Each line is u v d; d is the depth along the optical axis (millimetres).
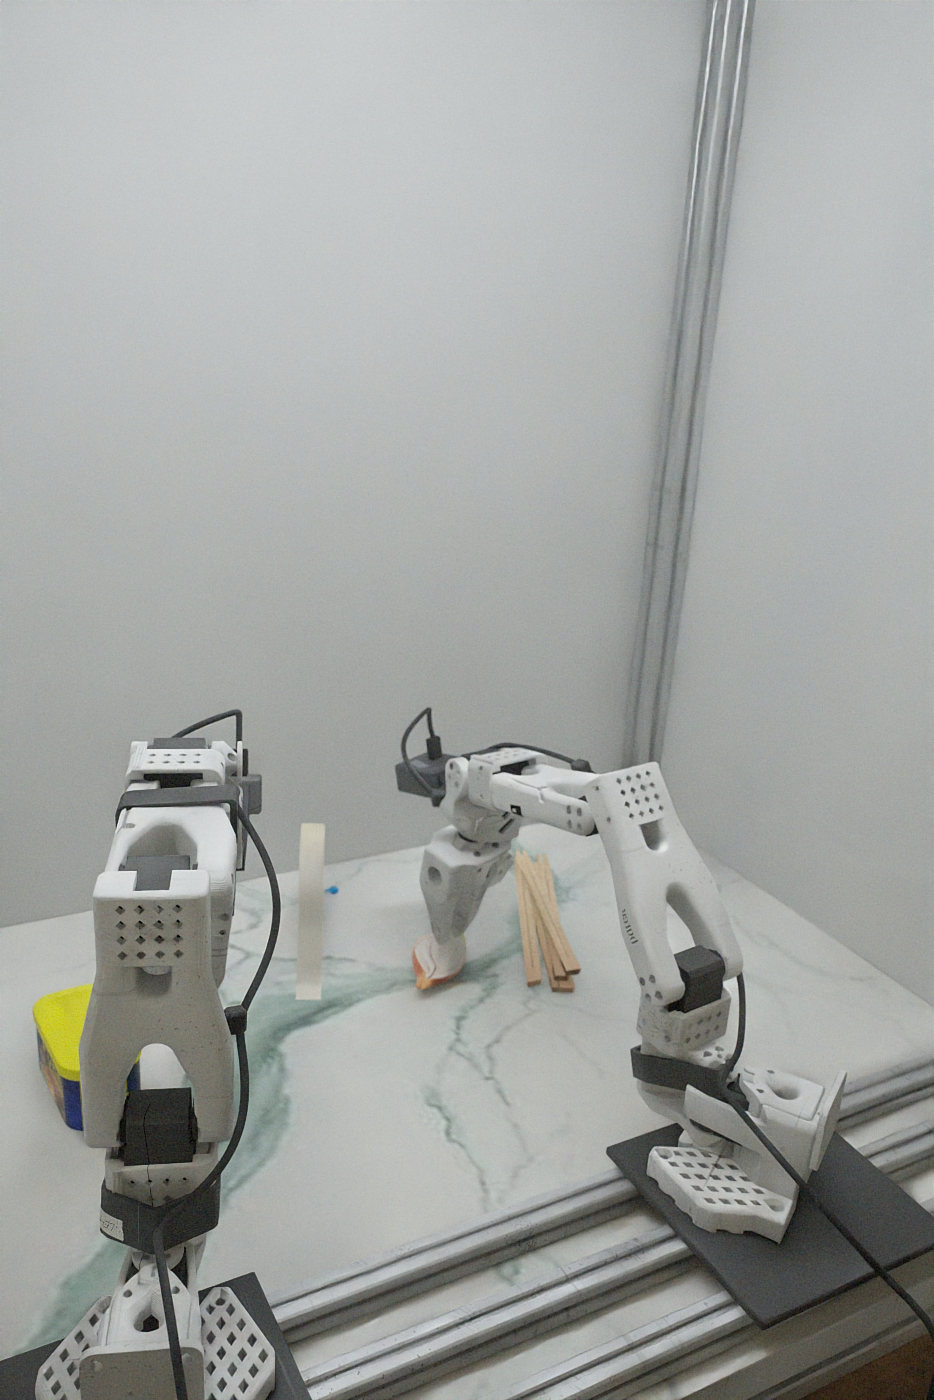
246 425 951
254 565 993
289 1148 771
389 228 953
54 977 932
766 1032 919
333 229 932
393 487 1030
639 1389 617
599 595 1176
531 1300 644
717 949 734
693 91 1041
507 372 1046
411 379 1005
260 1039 874
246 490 969
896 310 918
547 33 962
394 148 934
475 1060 866
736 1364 638
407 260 969
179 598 972
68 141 825
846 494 984
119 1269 673
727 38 1006
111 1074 553
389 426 1010
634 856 724
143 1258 565
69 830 993
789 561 1051
